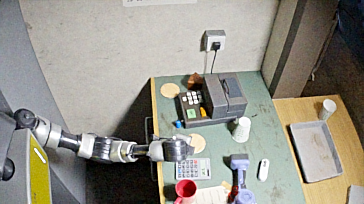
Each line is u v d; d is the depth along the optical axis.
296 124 1.336
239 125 1.253
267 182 1.188
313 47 1.213
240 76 1.581
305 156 1.267
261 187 1.173
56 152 1.528
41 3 1.095
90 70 1.459
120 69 1.485
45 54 1.324
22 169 0.719
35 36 1.226
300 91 1.461
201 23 1.322
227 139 1.324
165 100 1.455
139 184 2.145
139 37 1.340
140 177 2.183
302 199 1.132
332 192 1.145
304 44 1.194
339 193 1.138
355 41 3.483
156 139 1.033
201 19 1.304
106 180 2.149
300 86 1.427
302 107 1.458
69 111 1.694
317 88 2.850
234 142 1.314
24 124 0.871
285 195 1.148
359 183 1.161
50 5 1.115
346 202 1.089
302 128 1.366
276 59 1.387
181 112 1.388
